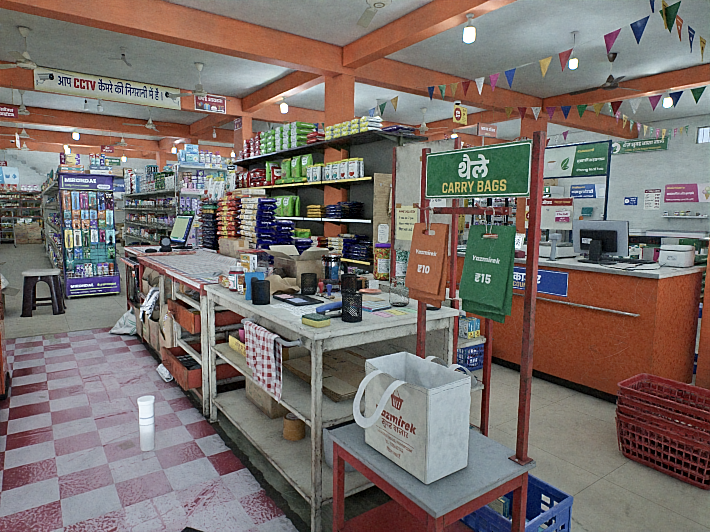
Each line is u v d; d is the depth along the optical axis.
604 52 6.082
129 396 2.948
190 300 2.785
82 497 1.912
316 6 4.818
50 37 5.785
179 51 6.241
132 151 16.315
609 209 11.400
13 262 10.047
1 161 14.222
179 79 7.586
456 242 2.039
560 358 3.171
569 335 3.108
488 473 1.306
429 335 2.171
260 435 2.169
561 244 3.442
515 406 2.866
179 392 3.022
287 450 2.036
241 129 8.906
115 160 13.703
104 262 6.526
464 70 6.923
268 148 7.283
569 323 3.104
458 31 5.437
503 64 6.622
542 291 3.255
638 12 4.868
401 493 1.263
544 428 2.577
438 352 2.129
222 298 2.346
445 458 1.273
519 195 1.325
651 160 10.576
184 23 4.860
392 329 1.786
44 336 4.298
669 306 2.776
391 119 10.656
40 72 6.967
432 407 1.224
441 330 2.105
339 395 1.810
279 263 2.581
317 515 1.666
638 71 6.870
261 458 2.230
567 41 5.710
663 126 10.341
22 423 2.561
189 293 3.073
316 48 5.774
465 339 2.172
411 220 2.260
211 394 2.588
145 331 3.766
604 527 1.768
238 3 4.770
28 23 5.354
